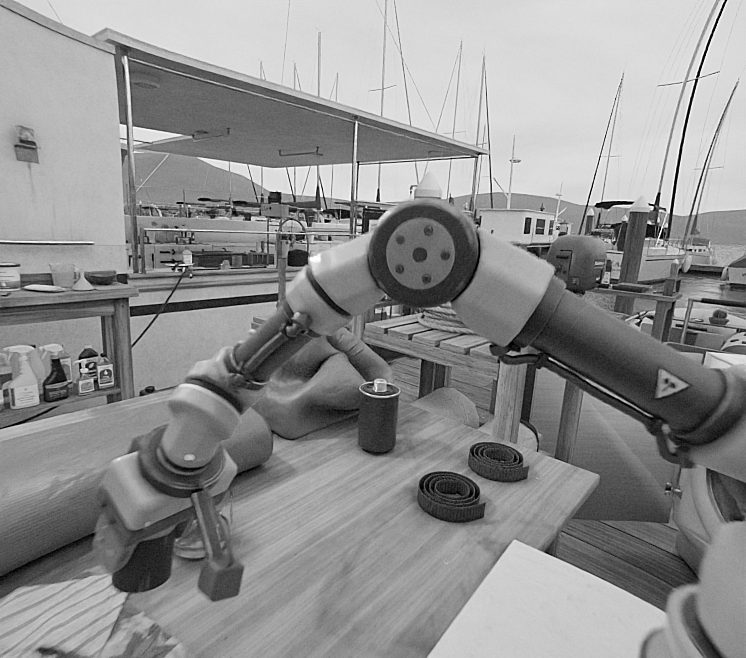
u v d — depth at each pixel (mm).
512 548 609
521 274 259
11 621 498
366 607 527
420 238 262
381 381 885
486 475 813
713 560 296
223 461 398
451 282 263
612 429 1720
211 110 4220
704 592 295
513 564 580
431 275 264
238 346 345
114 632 482
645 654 332
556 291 263
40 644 473
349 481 783
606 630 495
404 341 1185
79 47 2500
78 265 2657
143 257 2913
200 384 342
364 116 4175
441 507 689
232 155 7311
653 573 1714
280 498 726
